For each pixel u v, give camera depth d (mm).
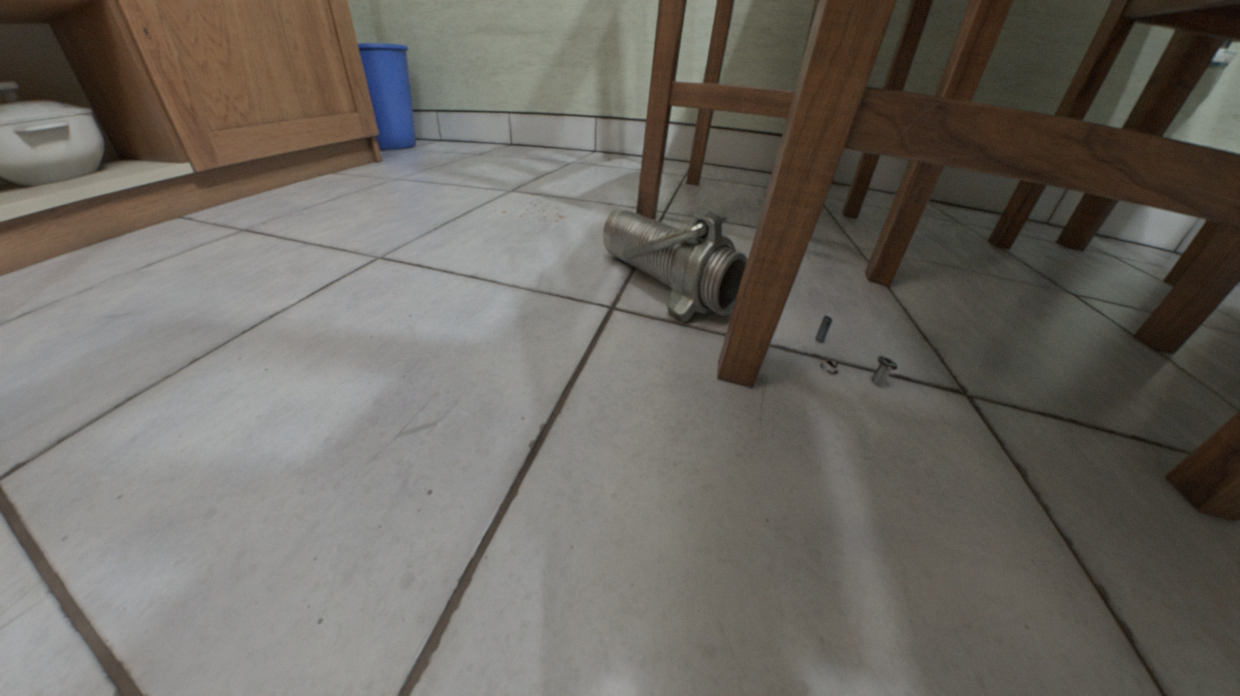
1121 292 543
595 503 218
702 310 381
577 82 1190
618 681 151
